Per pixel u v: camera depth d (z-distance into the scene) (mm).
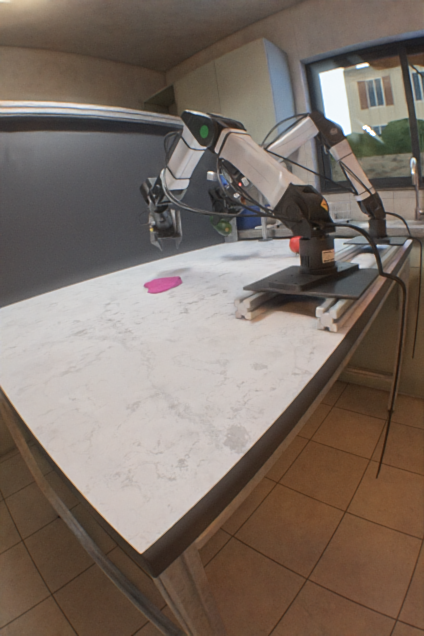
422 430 1212
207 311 530
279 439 246
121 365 366
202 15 1620
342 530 861
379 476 1041
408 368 1390
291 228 483
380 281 575
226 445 214
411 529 784
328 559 771
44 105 821
